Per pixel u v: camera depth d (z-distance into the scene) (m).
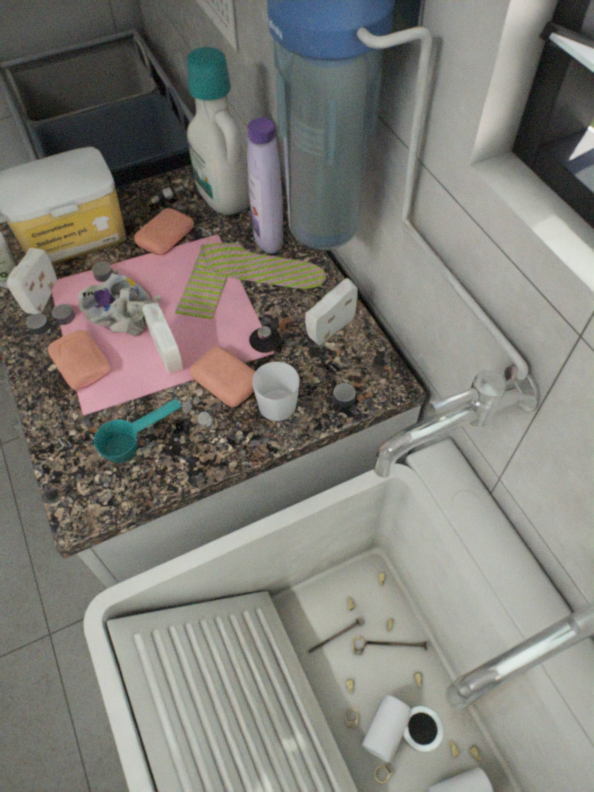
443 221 0.739
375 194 0.869
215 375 0.910
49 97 1.760
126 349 0.969
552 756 0.766
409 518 0.925
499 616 0.790
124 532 0.840
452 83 0.630
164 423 0.900
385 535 1.041
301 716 0.883
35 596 1.667
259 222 1.028
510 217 0.625
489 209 0.651
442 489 0.883
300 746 0.847
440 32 0.618
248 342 0.973
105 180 1.001
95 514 0.827
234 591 0.954
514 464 0.797
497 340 0.695
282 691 0.886
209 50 0.960
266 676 0.895
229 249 1.066
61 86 1.752
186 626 0.866
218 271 1.046
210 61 0.944
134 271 1.056
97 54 1.729
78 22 1.693
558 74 0.570
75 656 1.586
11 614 1.643
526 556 0.831
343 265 1.072
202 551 0.840
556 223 0.607
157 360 0.957
